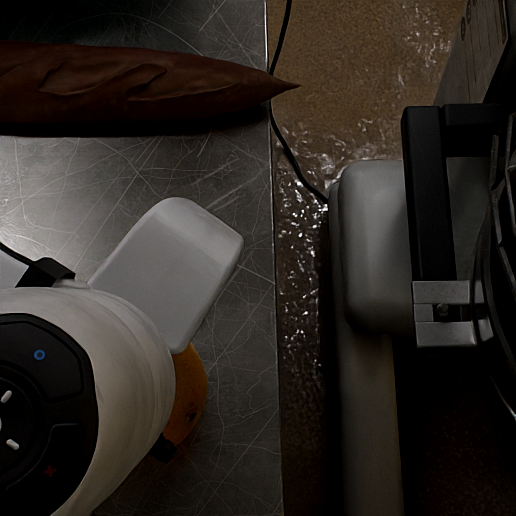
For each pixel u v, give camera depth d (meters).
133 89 0.780
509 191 0.775
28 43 0.791
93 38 0.827
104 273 0.592
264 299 0.766
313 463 1.637
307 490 1.624
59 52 0.783
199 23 0.837
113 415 0.404
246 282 0.769
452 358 0.997
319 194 1.778
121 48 0.793
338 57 1.872
